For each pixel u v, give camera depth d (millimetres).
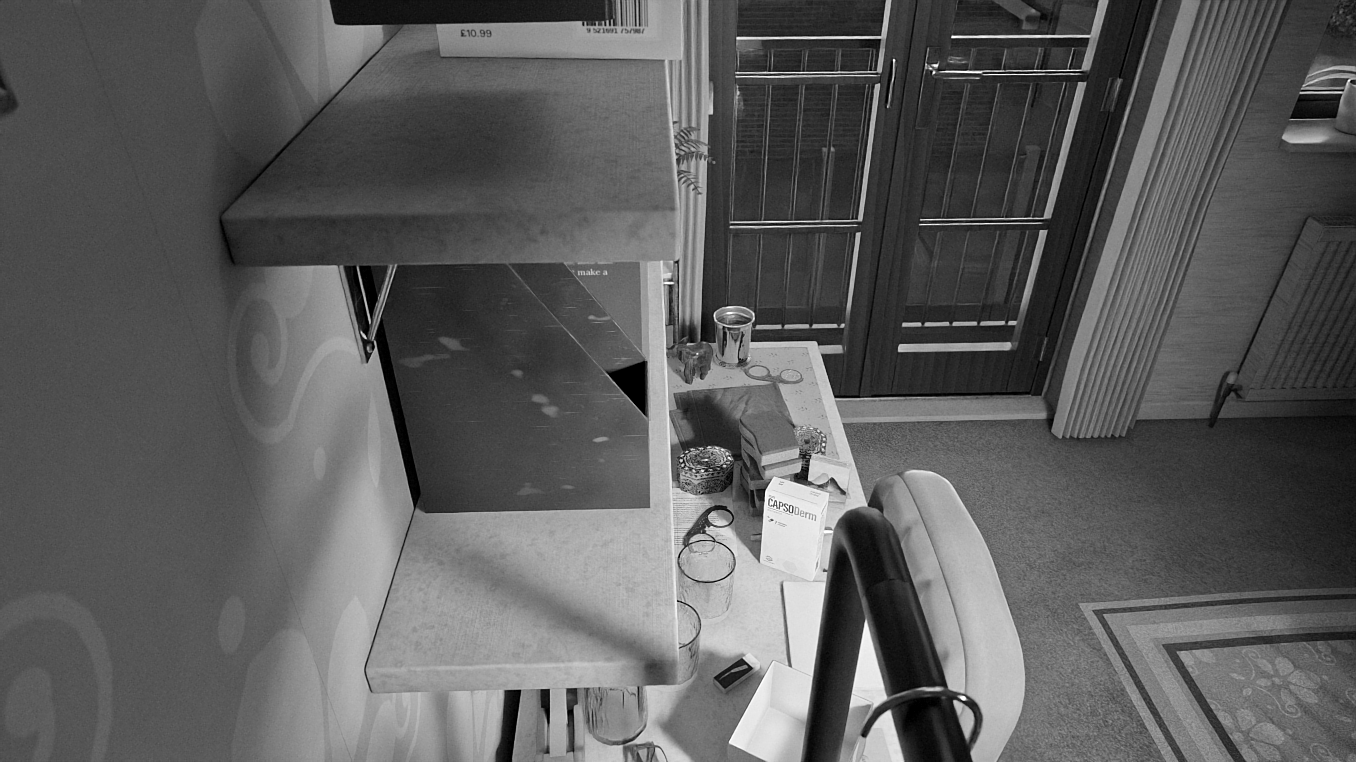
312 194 436
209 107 410
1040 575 2333
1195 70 2145
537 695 1102
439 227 421
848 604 464
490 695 1066
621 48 640
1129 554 2397
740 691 1163
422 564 689
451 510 736
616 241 429
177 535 375
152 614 356
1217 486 2628
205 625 397
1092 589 2293
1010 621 1192
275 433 474
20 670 282
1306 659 2106
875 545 401
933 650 357
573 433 694
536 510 739
